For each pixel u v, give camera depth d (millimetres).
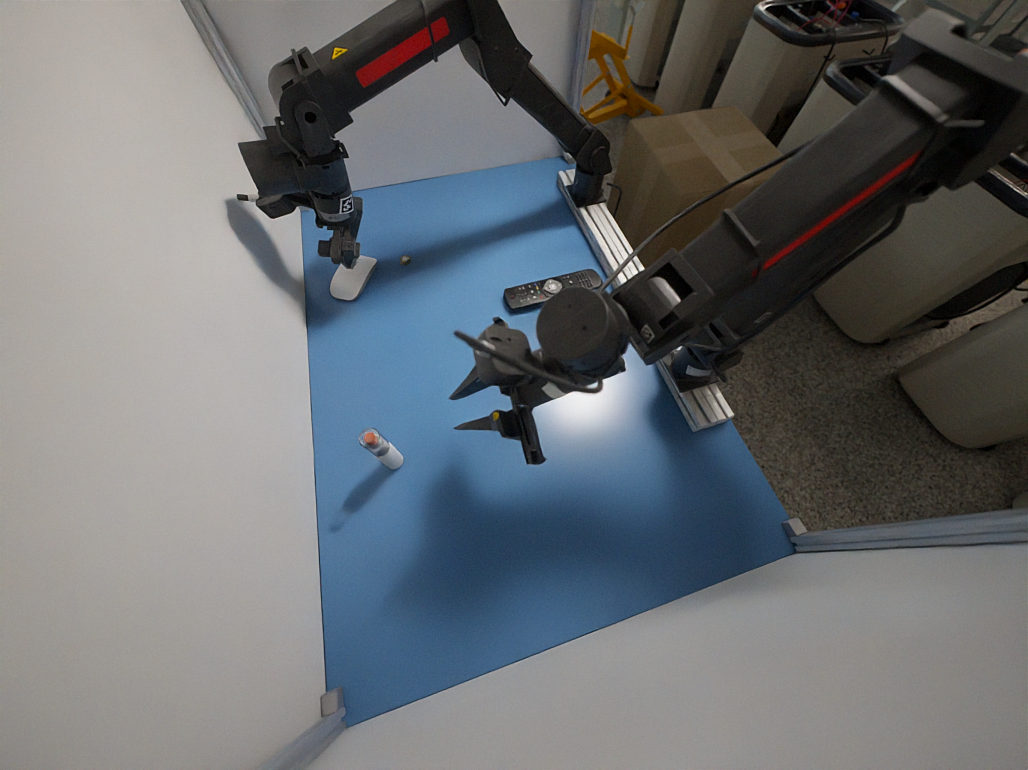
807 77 1672
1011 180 1200
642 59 2501
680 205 1353
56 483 214
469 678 433
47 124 268
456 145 811
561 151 897
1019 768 114
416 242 760
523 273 727
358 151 762
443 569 484
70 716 193
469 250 752
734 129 1514
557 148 888
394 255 741
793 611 301
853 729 153
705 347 450
